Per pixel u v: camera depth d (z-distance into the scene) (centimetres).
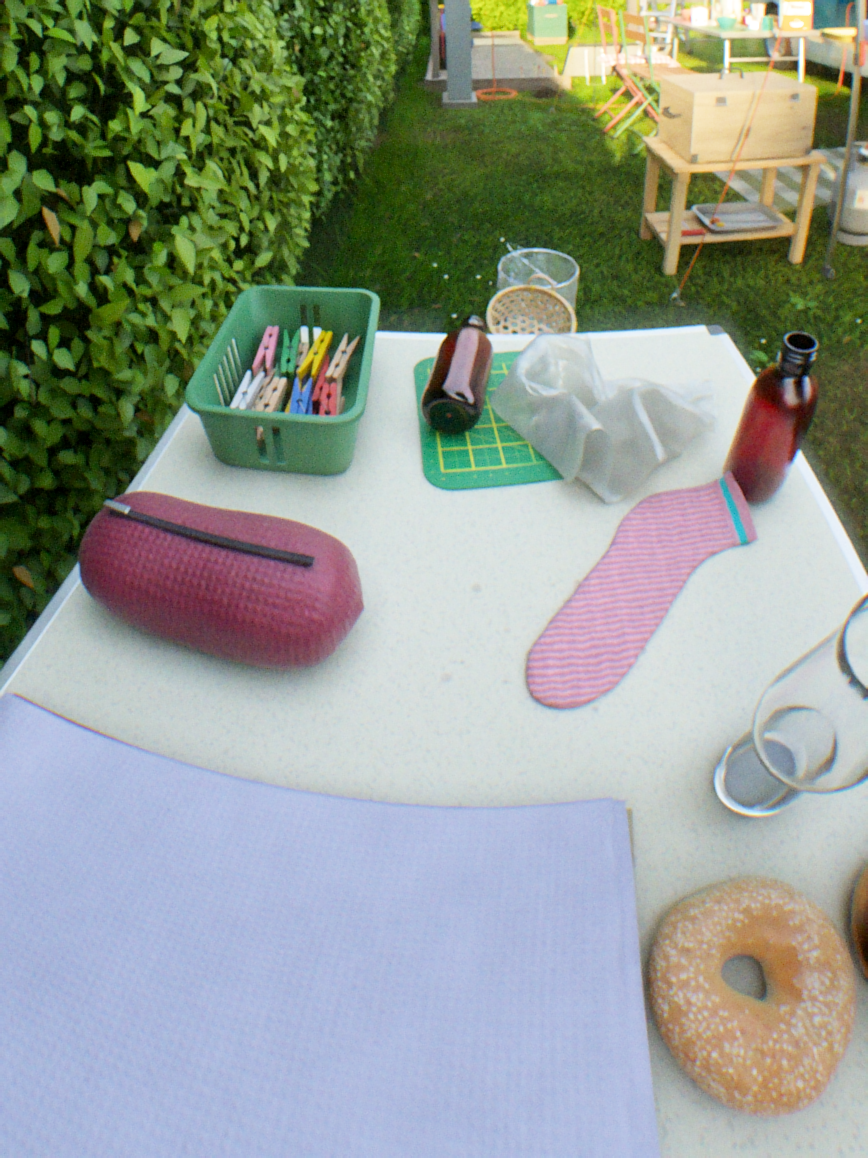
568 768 14.3
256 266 121.8
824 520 24.6
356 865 9.8
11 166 61.2
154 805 12.9
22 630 52.2
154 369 78.6
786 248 180.4
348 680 22.7
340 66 265.8
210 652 23.4
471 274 202.7
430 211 264.0
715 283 166.2
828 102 367.1
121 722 19.0
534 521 33.6
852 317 129.3
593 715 17.4
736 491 29.4
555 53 710.6
